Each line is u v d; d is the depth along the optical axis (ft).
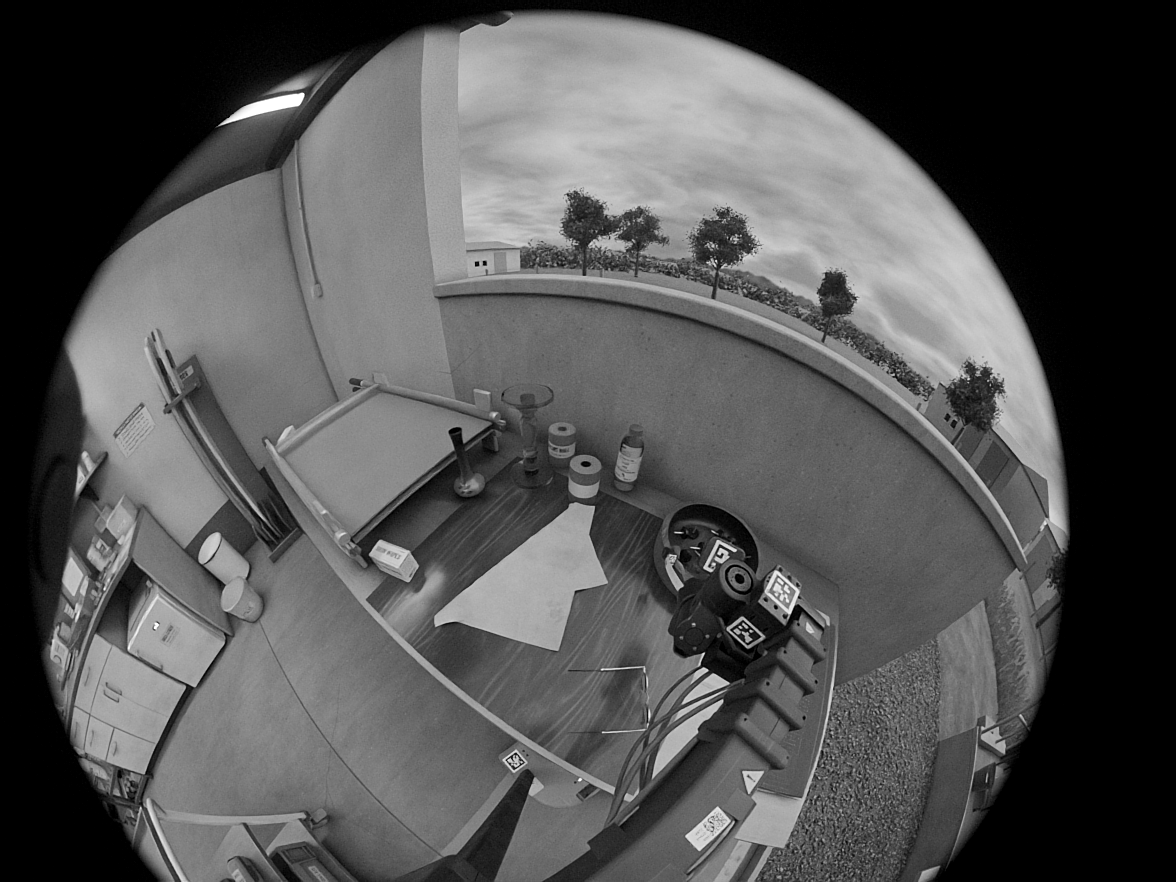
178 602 2.354
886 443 1.061
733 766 0.397
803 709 1.225
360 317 3.205
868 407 1.045
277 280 2.777
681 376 1.843
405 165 1.126
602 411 2.469
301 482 2.059
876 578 1.597
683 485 2.497
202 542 3.630
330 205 1.636
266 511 4.590
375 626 4.018
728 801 0.350
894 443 1.008
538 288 1.836
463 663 1.624
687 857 0.285
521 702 1.487
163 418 1.961
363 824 2.103
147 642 1.496
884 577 1.523
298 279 3.164
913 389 129.821
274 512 5.284
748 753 0.408
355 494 2.021
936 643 3.704
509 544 2.176
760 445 1.802
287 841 1.245
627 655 1.651
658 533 2.073
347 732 2.938
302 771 2.382
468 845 0.624
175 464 2.562
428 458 2.258
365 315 3.122
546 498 2.469
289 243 2.400
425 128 0.741
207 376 2.568
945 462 0.675
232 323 2.488
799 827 2.372
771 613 0.587
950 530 0.810
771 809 0.898
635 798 0.470
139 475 1.741
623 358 2.003
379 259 2.245
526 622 1.792
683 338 1.631
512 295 2.043
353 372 4.437
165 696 1.698
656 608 1.838
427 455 2.286
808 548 2.009
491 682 1.558
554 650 1.684
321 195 1.475
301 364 4.435
